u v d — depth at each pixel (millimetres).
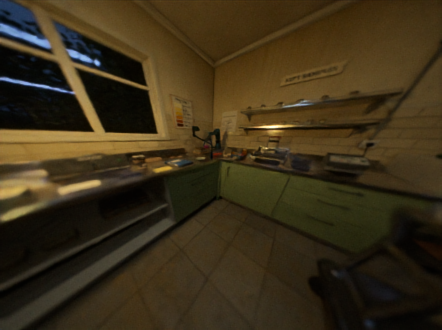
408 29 663
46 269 621
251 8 804
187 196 965
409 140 796
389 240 379
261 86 1221
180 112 1279
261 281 666
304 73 974
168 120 1211
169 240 911
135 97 1803
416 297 283
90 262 641
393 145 845
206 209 1306
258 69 1180
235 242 907
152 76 977
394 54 716
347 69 845
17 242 539
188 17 875
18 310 477
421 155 734
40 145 654
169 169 758
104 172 670
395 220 330
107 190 481
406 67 709
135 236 822
